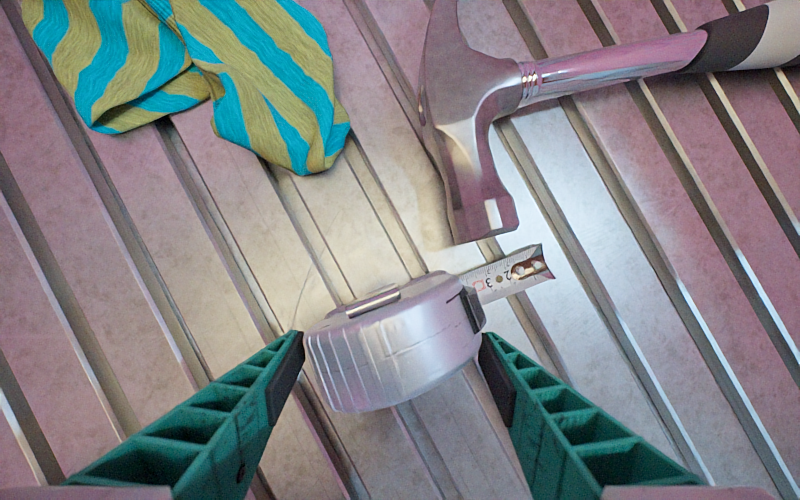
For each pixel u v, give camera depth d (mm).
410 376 88
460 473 151
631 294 161
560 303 159
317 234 166
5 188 150
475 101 132
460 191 134
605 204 164
